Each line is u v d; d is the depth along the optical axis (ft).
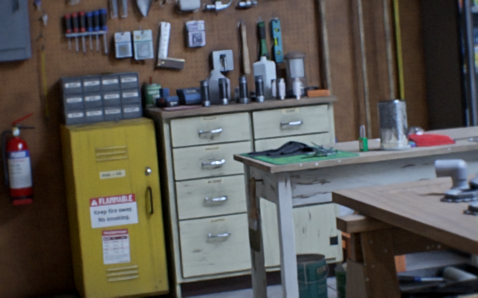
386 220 10.486
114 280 18.236
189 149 18.156
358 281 10.936
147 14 19.374
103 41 19.384
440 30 20.018
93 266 18.151
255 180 13.429
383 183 13.090
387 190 11.678
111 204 18.145
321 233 18.817
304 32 20.257
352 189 11.919
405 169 13.144
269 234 18.596
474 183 10.940
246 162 13.591
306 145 13.774
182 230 18.230
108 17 19.372
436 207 10.567
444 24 19.830
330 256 18.889
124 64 19.505
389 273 10.844
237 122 18.316
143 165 18.226
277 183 12.745
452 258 19.906
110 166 18.095
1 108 19.041
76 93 18.738
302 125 18.591
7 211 19.200
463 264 14.930
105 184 18.098
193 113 18.038
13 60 19.028
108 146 18.062
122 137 18.107
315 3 20.266
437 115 20.531
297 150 13.728
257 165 13.126
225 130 18.278
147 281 18.389
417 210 10.288
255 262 14.133
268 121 18.443
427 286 13.820
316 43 20.328
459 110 19.618
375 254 10.844
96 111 18.846
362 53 20.155
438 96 20.404
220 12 19.851
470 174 12.306
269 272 18.956
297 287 12.888
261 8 20.028
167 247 18.840
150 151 18.237
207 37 19.829
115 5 19.238
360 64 20.565
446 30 19.779
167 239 18.764
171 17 19.644
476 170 13.373
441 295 14.172
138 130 18.162
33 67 19.122
